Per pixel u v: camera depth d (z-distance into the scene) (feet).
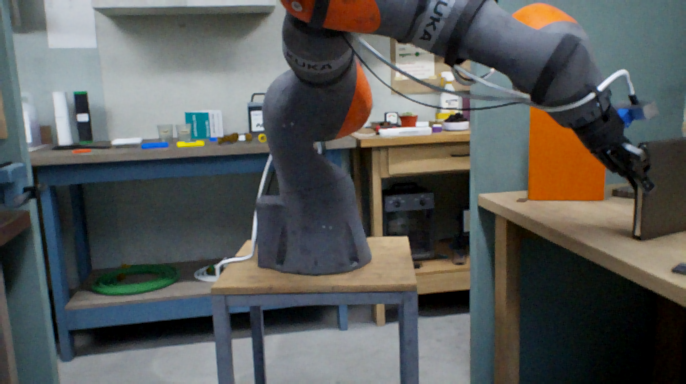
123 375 8.155
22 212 4.357
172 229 10.369
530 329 5.418
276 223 4.437
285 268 4.335
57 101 9.372
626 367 5.667
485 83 3.131
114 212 10.151
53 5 9.431
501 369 5.153
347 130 4.348
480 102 4.961
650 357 5.695
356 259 4.406
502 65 3.026
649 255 3.235
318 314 9.982
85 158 8.031
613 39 5.069
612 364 5.635
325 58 3.612
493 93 4.967
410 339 4.086
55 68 9.604
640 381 5.722
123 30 9.679
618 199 4.632
